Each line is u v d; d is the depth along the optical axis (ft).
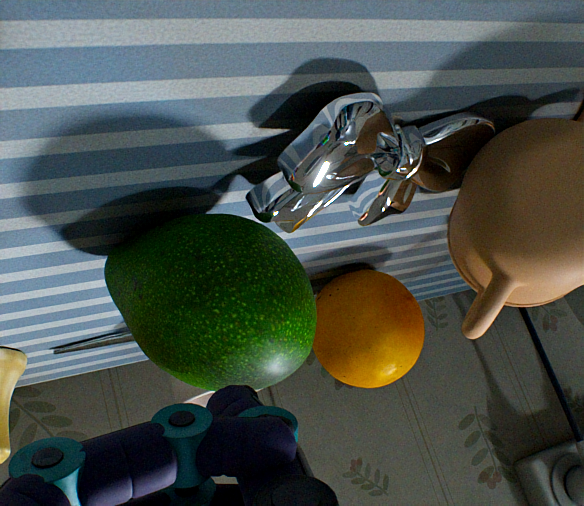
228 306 0.661
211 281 0.670
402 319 1.209
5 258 0.809
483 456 1.995
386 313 1.200
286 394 1.876
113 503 0.416
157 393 1.756
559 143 0.753
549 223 0.740
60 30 0.488
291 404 1.867
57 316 1.058
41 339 1.140
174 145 0.690
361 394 1.953
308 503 0.407
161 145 0.683
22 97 0.544
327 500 0.412
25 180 0.662
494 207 0.762
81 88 0.558
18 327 1.049
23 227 0.751
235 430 0.445
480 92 0.790
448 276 1.658
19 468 0.394
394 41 0.637
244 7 0.528
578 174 0.743
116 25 0.502
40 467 0.395
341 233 1.109
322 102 0.702
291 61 0.616
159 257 0.710
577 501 1.879
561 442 2.111
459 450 1.977
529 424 2.101
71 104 0.574
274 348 0.677
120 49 0.528
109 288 0.806
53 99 0.559
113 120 0.615
